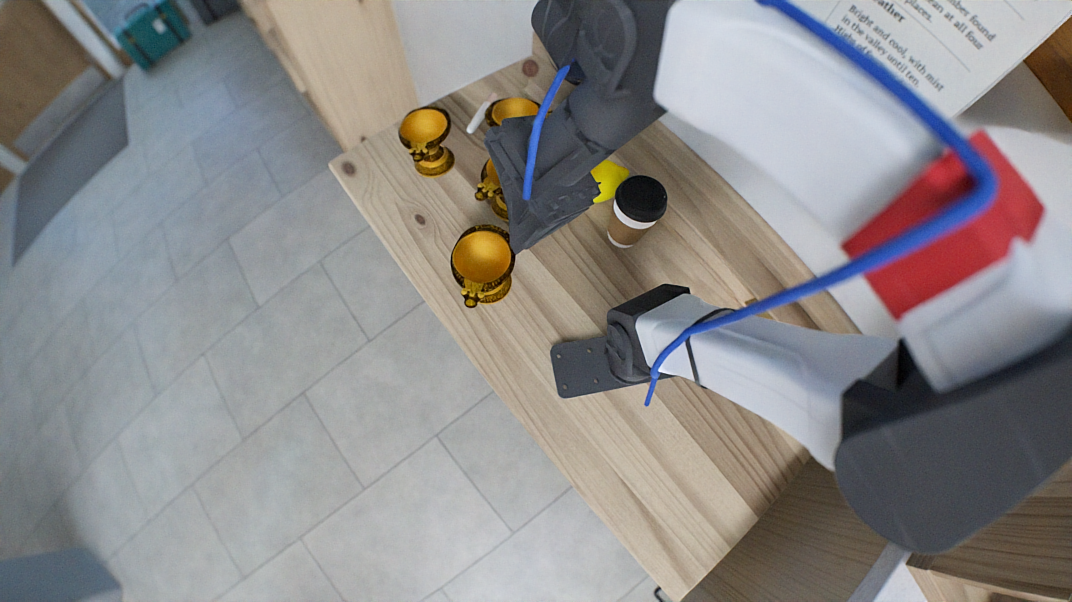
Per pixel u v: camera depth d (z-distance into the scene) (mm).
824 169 112
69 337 1122
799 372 169
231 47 1655
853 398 130
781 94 112
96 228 1283
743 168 467
